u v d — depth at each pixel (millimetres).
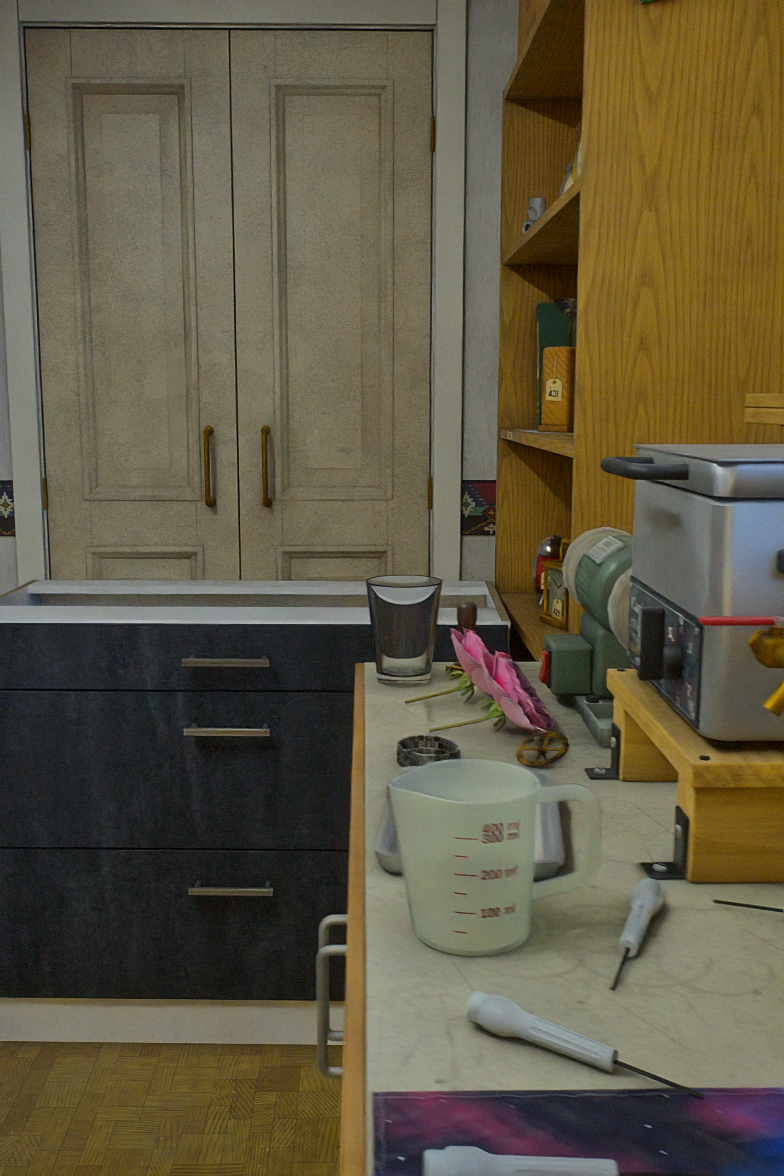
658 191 1448
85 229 2457
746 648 762
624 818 903
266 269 2471
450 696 1273
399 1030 600
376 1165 492
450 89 2405
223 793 2053
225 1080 2038
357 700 1256
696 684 782
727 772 758
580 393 1487
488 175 2448
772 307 1475
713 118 1435
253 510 2555
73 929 2101
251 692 2022
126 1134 1888
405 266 2476
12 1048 2138
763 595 757
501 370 2348
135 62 2397
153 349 2497
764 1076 559
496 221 2463
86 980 2117
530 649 1941
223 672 2016
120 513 2550
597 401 1490
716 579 759
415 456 2543
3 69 2381
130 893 2087
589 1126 519
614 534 1339
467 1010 598
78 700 2030
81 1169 1802
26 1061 2096
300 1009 2139
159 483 2553
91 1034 2156
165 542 2563
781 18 1418
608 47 1419
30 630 2011
